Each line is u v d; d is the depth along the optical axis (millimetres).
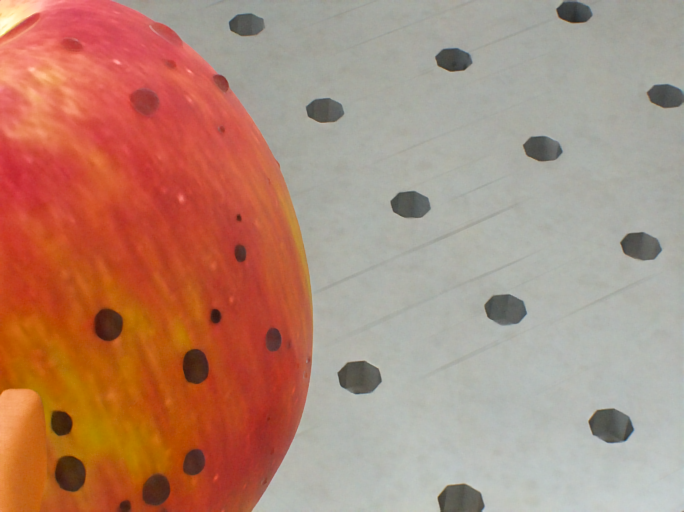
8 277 156
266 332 179
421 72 605
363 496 486
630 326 531
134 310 164
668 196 569
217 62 605
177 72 177
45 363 159
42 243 158
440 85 601
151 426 167
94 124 165
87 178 162
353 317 529
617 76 608
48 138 162
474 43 617
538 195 567
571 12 638
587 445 500
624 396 513
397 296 536
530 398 511
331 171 571
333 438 499
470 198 565
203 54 607
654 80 607
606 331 529
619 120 593
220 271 172
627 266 548
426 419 504
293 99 594
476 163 576
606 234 557
